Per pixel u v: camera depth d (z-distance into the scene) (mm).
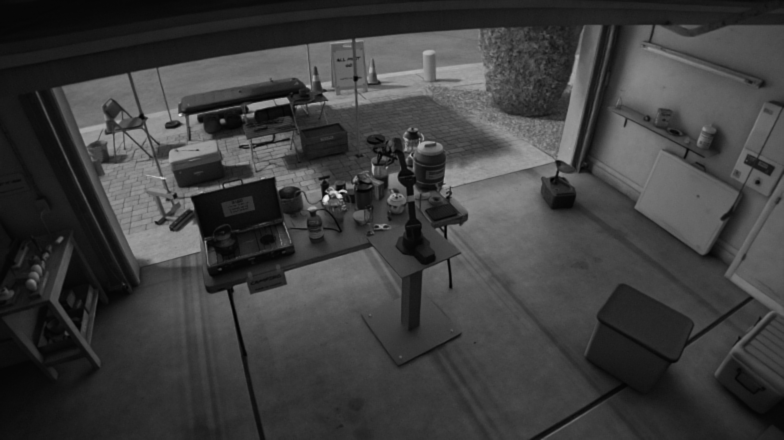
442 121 6169
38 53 585
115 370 2657
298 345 2908
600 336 2600
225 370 2715
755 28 2874
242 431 2364
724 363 2463
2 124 2277
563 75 5901
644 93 4018
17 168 2458
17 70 599
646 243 3841
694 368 2675
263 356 2822
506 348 2891
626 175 4517
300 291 3343
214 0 823
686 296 3253
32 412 2352
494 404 2535
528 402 2538
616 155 4579
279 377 2688
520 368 2751
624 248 3782
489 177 4832
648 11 1132
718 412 2389
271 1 749
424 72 7674
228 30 712
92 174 2827
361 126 6005
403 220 2887
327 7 756
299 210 2967
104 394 2499
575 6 988
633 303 2619
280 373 2714
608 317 2529
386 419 2460
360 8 782
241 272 2451
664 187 3952
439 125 6044
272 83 6127
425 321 3085
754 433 2256
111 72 669
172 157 4496
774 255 2983
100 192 2926
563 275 3494
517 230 4011
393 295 3318
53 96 2346
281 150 5391
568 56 5731
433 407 2526
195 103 5525
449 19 896
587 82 4360
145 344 2856
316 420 2445
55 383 2536
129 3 1057
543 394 2581
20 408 2368
